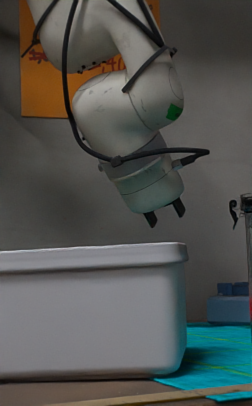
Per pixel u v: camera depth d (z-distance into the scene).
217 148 1.140
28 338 0.557
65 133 1.053
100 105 0.831
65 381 0.562
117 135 0.842
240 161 1.153
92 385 0.540
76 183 1.053
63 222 1.042
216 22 1.158
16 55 1.036
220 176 1.138
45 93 1.047
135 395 0.494
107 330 0.551
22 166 1.027
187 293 1.103
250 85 1.171
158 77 0.813
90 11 0.813
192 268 1.109
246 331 0.874
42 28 0.844
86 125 0.846
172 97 0.824
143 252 0.547
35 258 0.556
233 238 1.138
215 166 1.137
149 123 0.832
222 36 1.160
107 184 1.071
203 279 1.114
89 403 0.460
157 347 0.546
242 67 1.168
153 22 0.814
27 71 1.040
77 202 1.052
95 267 0.550
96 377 0.559
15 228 1.016
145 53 0.809
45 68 1.050
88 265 0.550
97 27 0.815
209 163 1.133
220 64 1.154
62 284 0.556
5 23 1.034
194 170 1.123
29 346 0.557
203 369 0.588
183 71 1.130
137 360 0.548
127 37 0.808
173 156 1.112
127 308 0.550
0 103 1.023
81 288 0.554
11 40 1.036
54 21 0.831
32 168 1.032
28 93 1.038
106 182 1.070
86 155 1.063
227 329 0.906
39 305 0.557
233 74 1.161
